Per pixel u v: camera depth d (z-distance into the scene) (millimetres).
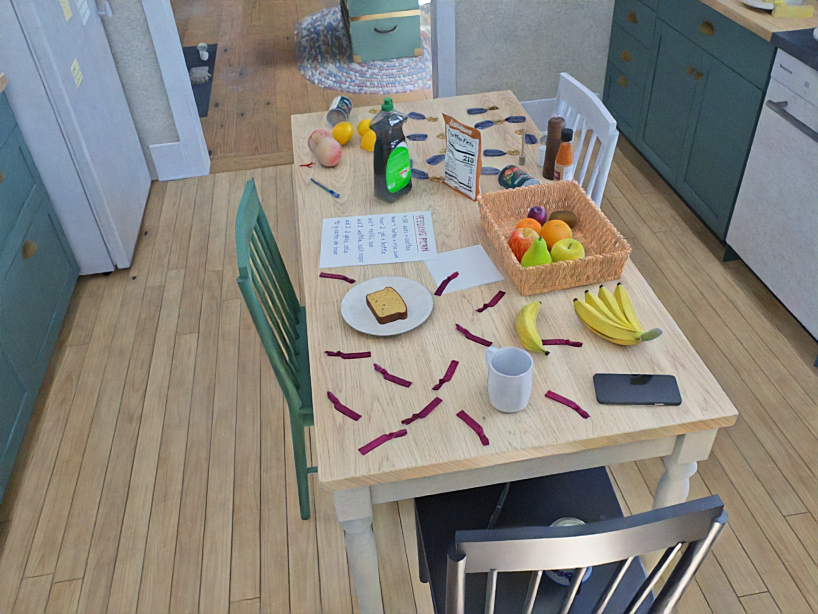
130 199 3096
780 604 1745
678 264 2841
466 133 1785
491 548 953
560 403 1296
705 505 968
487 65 3526
